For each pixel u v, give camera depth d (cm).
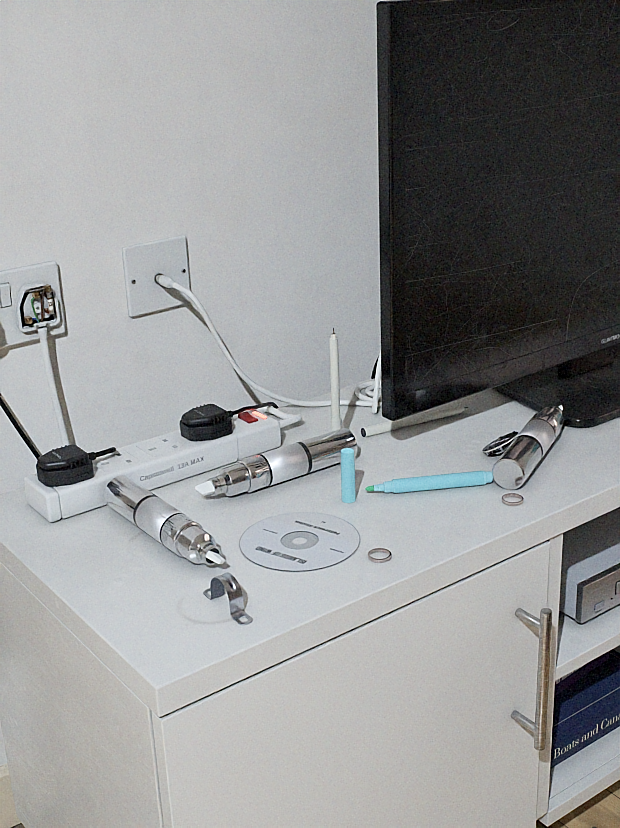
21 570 111.6
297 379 155.8
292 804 104.9
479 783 122.1
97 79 126.0
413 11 110.8
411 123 114.9
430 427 137.2
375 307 160.5
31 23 119.8
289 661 99.4
